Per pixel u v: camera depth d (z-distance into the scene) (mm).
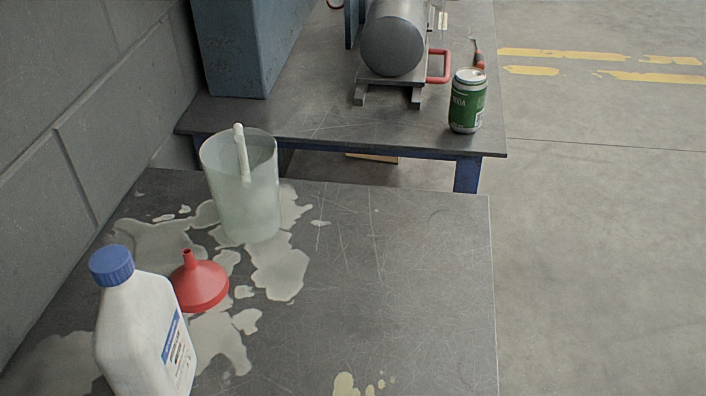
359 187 971
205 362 709
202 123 1132
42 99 739
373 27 1125
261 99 1201
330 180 1940
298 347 724
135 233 890
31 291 749
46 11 733
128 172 968
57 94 768
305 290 797
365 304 776
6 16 665
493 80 1251
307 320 757
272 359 711
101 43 859
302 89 1232
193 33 1182
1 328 700
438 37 1424
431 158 1130
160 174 1006
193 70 1197
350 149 1145
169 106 1100
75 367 706
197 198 954
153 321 563
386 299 782
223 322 756
